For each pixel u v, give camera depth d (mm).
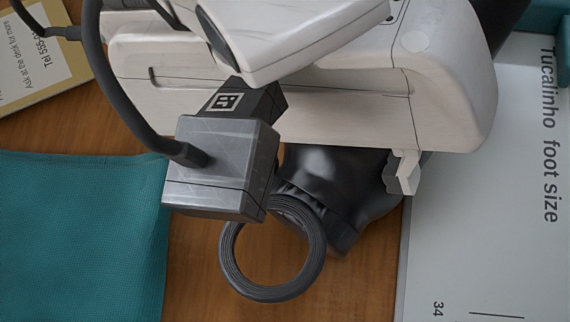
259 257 529
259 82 334
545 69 585
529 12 583
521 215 529
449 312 499
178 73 454
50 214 542
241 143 377
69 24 621
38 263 525
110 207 543
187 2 357
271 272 524
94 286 516
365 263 524
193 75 451
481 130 403
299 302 513
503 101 573
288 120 446
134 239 525
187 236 538
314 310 510
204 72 446
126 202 543
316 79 420
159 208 532
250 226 540
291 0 332
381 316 507
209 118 388
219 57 422
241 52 327
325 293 515
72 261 525
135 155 562
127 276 513
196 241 536
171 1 369
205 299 516
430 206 535
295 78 425
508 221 528
